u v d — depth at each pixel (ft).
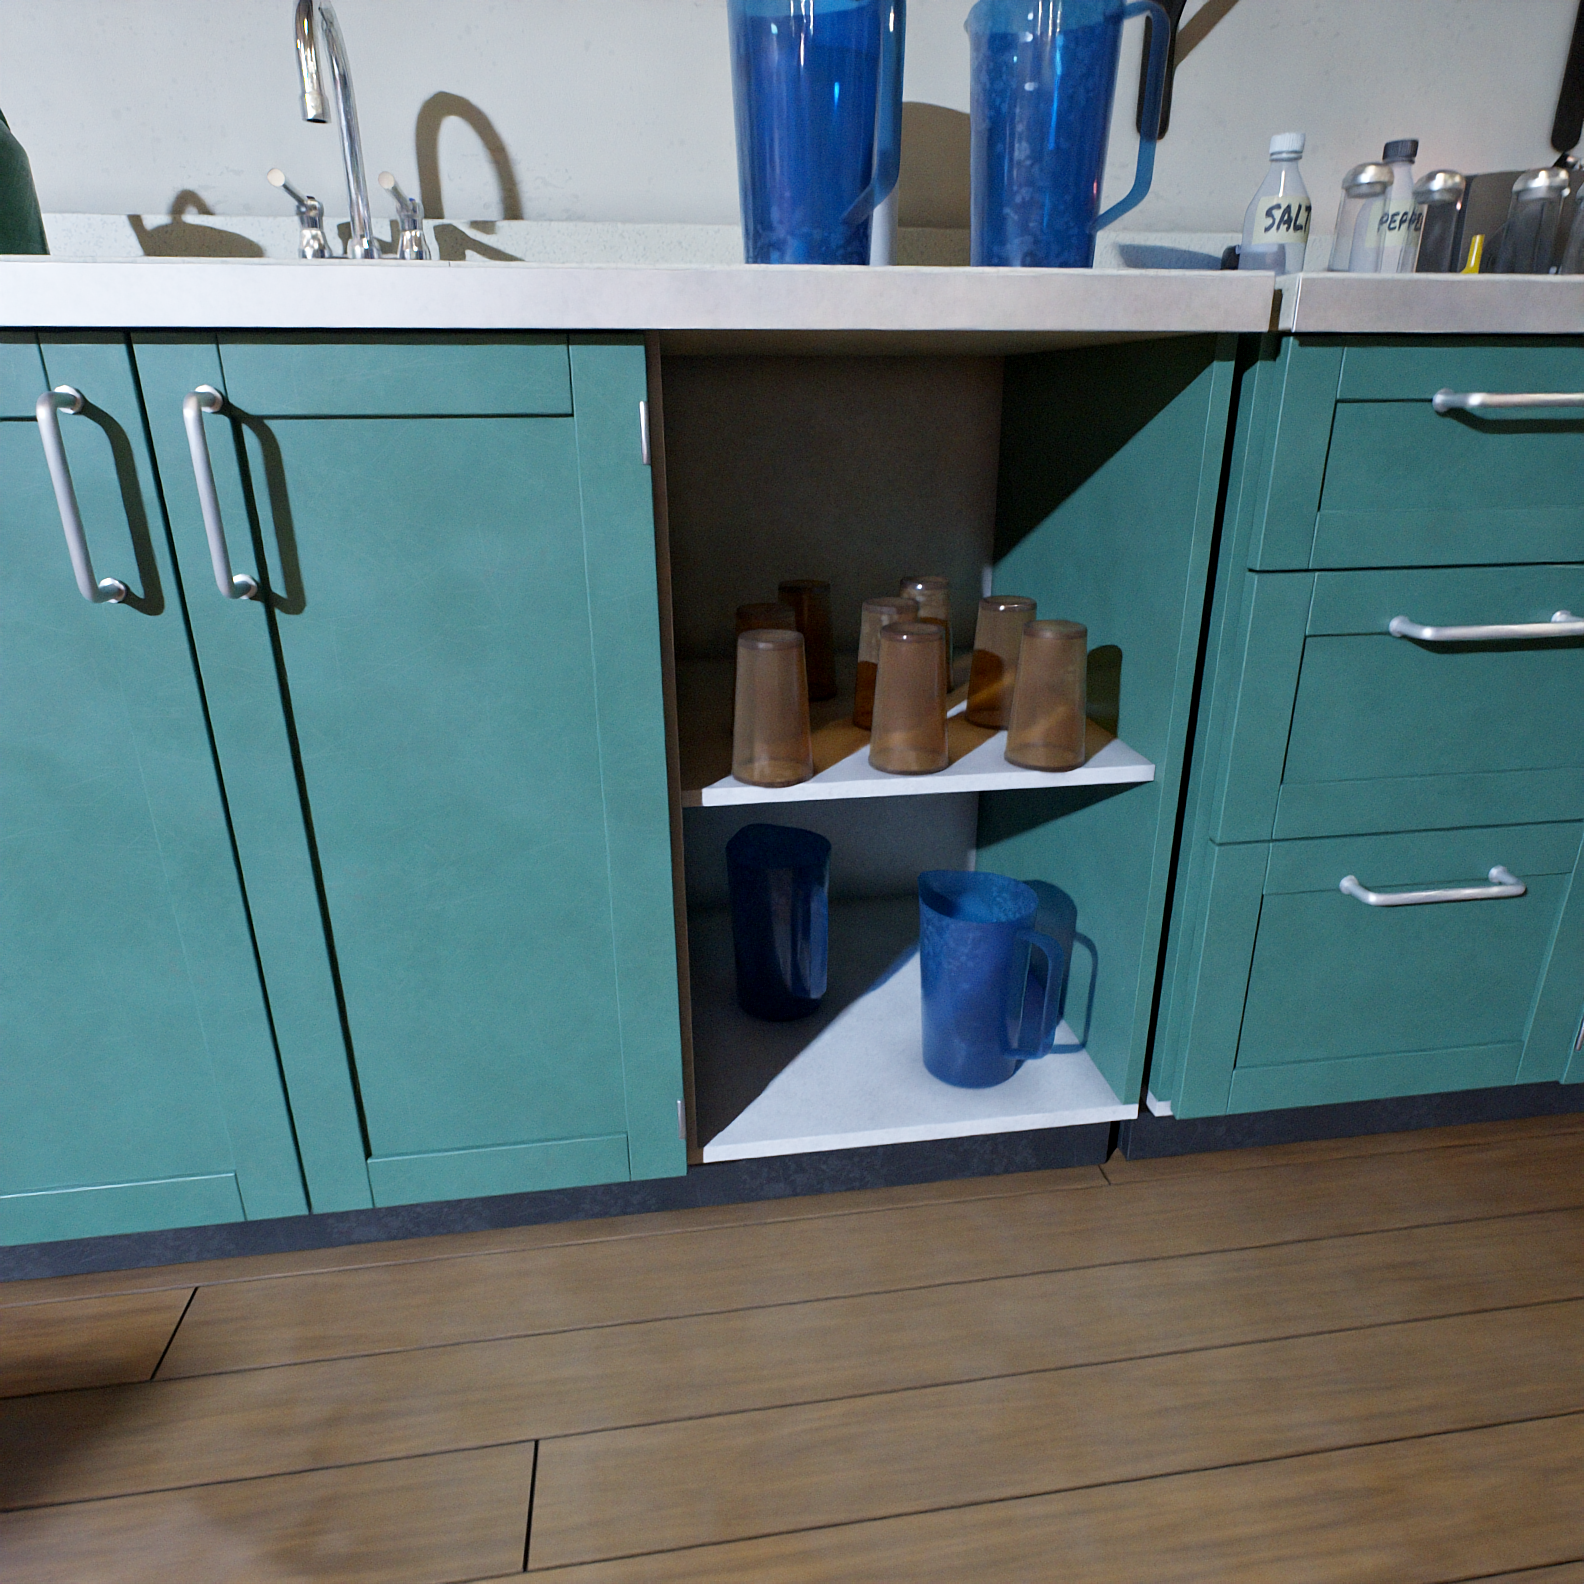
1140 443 3.230
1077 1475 2.789
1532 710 3.259
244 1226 3.467
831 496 4.462
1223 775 3.175
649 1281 3.406
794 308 2.469
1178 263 4.304
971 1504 2.726
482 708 2.782
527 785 2.872
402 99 3.852
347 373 2.444
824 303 2.475
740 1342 3.186
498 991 3.074
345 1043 3.042
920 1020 4.121
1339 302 2.649
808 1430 2.914
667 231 3.995
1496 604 3.088
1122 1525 2.665
